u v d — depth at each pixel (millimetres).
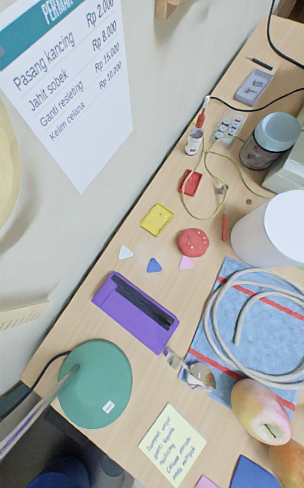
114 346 322
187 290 351
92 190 264
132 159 328
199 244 334
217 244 372
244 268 353
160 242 378
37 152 155
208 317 333
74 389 296
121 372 306
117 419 304
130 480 664
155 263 362
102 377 298
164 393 311
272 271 344
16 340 303
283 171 333
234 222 382
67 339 339
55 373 326
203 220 386
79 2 123
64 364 315
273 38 512
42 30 113
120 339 335
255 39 514
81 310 351
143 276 362
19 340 313
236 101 462
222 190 380
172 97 338
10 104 120
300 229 258
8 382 369
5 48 102
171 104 351
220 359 316
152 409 306
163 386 313
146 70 227
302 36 509
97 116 193
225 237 364
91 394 293
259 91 463
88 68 154
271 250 265
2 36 99
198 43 314
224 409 301
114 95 199
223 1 313
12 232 177
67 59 135
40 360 332
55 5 112
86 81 159
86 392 294
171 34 233
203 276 357
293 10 1280
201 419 299
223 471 282
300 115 411
